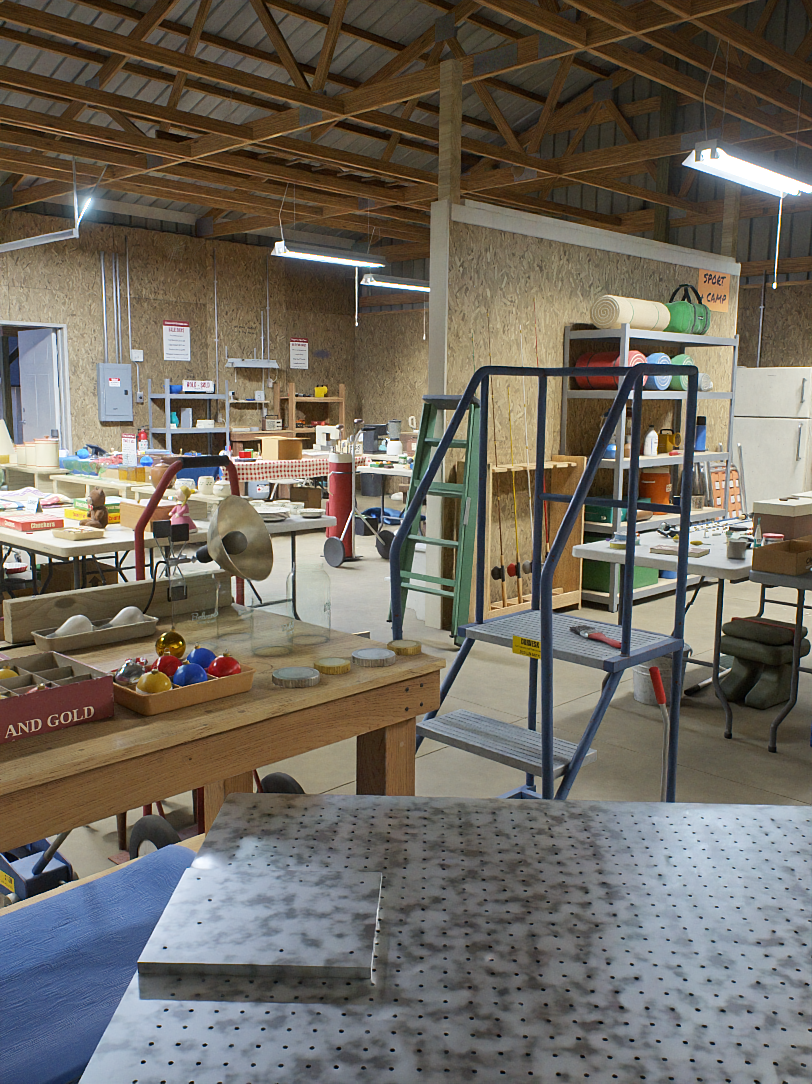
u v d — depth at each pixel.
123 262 11.122
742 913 1.162
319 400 12.861
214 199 9.782
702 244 10.143
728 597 6.863
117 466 8.502
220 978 1.022
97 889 2.177
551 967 1.047
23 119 6.801
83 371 10.929
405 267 13.098
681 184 10.239
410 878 1.233
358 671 1.893
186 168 8.460
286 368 12.939
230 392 12.235
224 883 1.191
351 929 1.092
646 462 6.413
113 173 8.576
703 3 4.732
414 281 11.283
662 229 10.301
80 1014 1.743
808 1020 0.967
